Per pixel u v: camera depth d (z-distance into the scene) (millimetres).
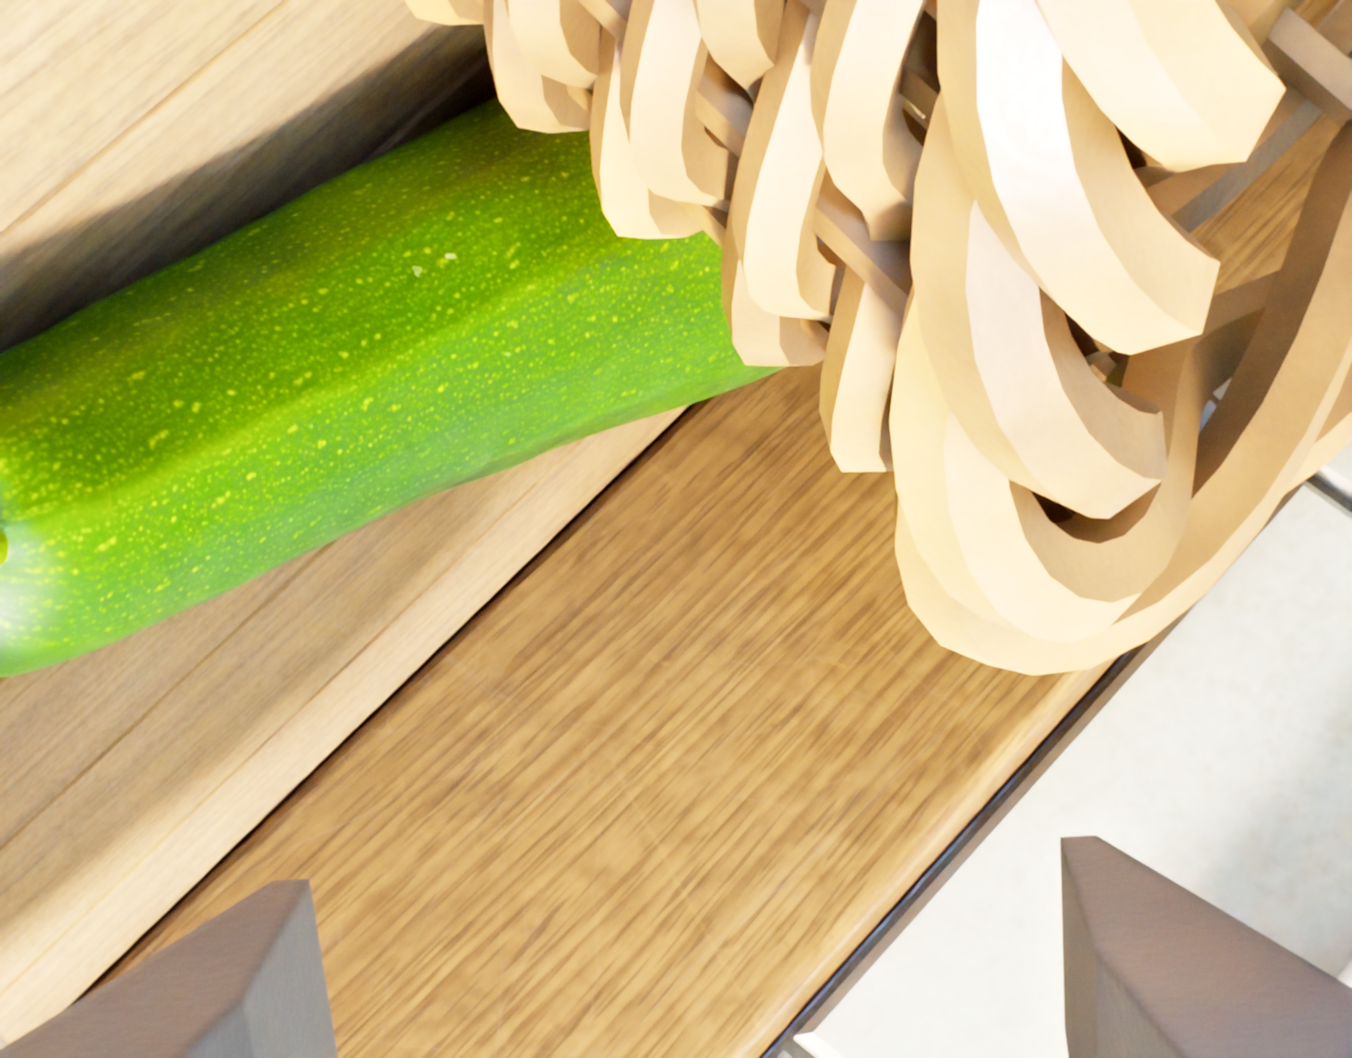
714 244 421
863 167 218
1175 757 580
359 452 384
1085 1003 123
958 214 203
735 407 598
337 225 395
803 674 571
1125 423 224
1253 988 110
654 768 561
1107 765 579
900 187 224
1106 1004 115
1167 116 180
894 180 222
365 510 392
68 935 514
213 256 390
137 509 357
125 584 358
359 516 392
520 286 399
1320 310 291
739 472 591
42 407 355
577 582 578
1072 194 190
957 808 561
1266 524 606
